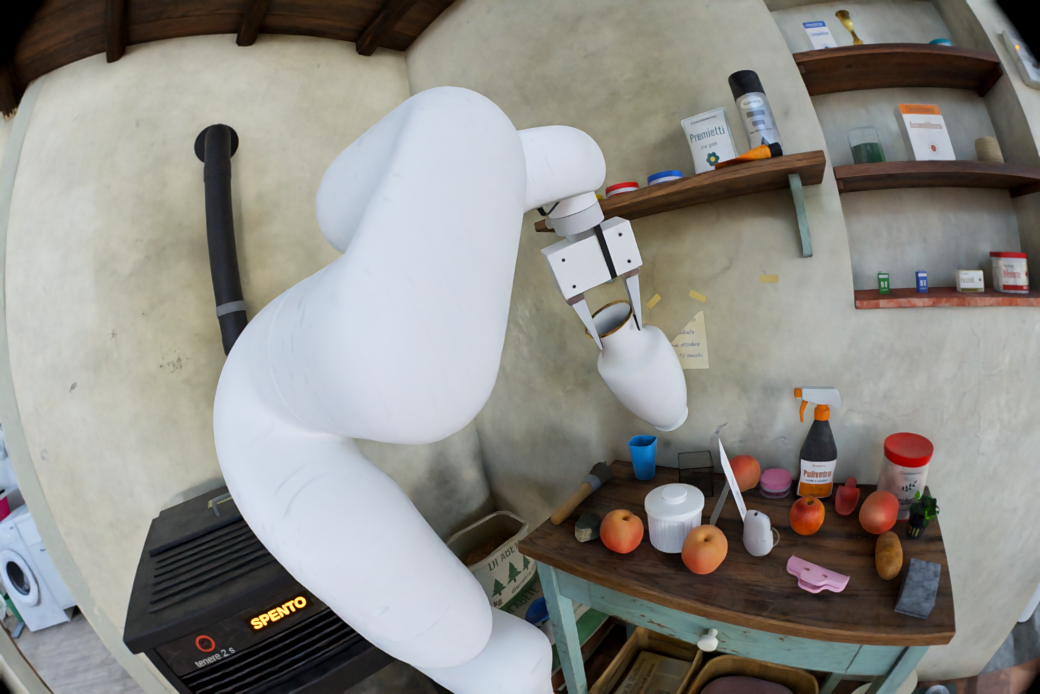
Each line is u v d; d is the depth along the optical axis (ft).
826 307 1.829
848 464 1.887
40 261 1.129
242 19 1.975
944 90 0.832
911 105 1.009
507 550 3.780
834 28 1.327
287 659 1.187
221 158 2.201
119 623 1.433
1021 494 0.672
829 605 1.096
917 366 1.425
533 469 4.206
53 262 1.260
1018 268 0.693
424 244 0.398
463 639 0.654
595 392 3.317
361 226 0.378
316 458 0.566
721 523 2.012
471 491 4.692
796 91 1.478
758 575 1.493
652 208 2.250
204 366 2.512
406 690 2.366
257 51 2.400
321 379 0.374
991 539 0.871
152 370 2.142
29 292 1.065
